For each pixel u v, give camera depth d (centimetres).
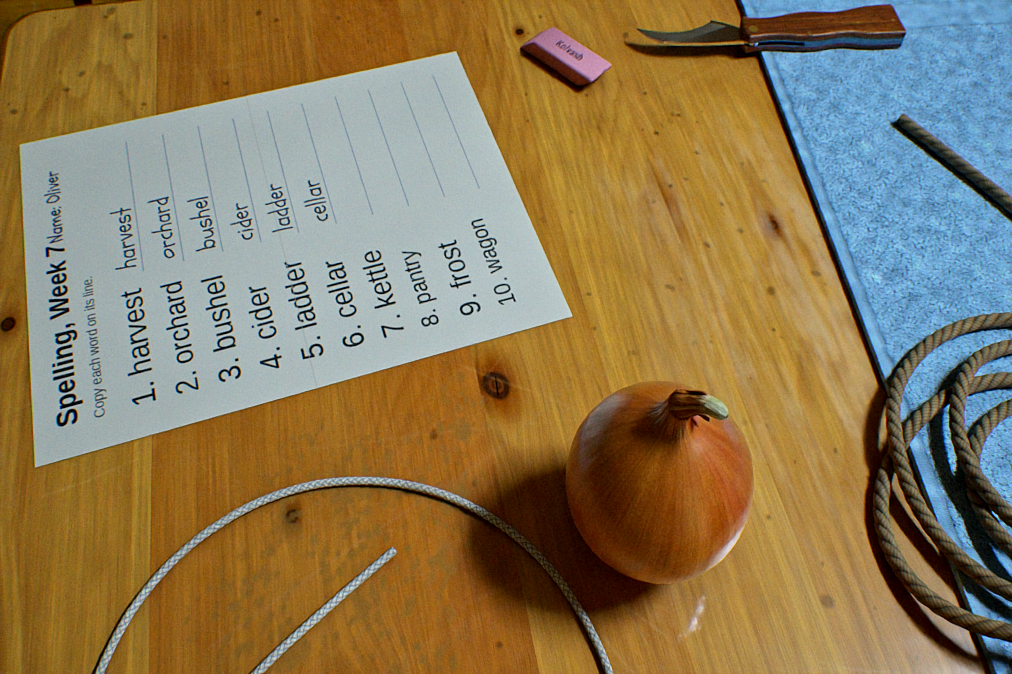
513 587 42.6
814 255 53.9
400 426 47.1
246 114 59.3
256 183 56.0
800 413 48.0
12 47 62.4
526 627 41.6
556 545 43.7
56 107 59.3
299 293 51.5
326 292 51.6
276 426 46.9
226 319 50.4
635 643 41.3
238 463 45.7
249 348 49.4
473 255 53.3
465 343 49.9
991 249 53.8
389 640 41.1
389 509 44.6
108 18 64.3
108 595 42.0
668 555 37.2
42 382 48.0
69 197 55.1
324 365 48.9
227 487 45.0
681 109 60.5
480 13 65.5
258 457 46.0
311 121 59.0
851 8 65.9
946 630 41.9
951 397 46.8
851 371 49.5
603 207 55.6
